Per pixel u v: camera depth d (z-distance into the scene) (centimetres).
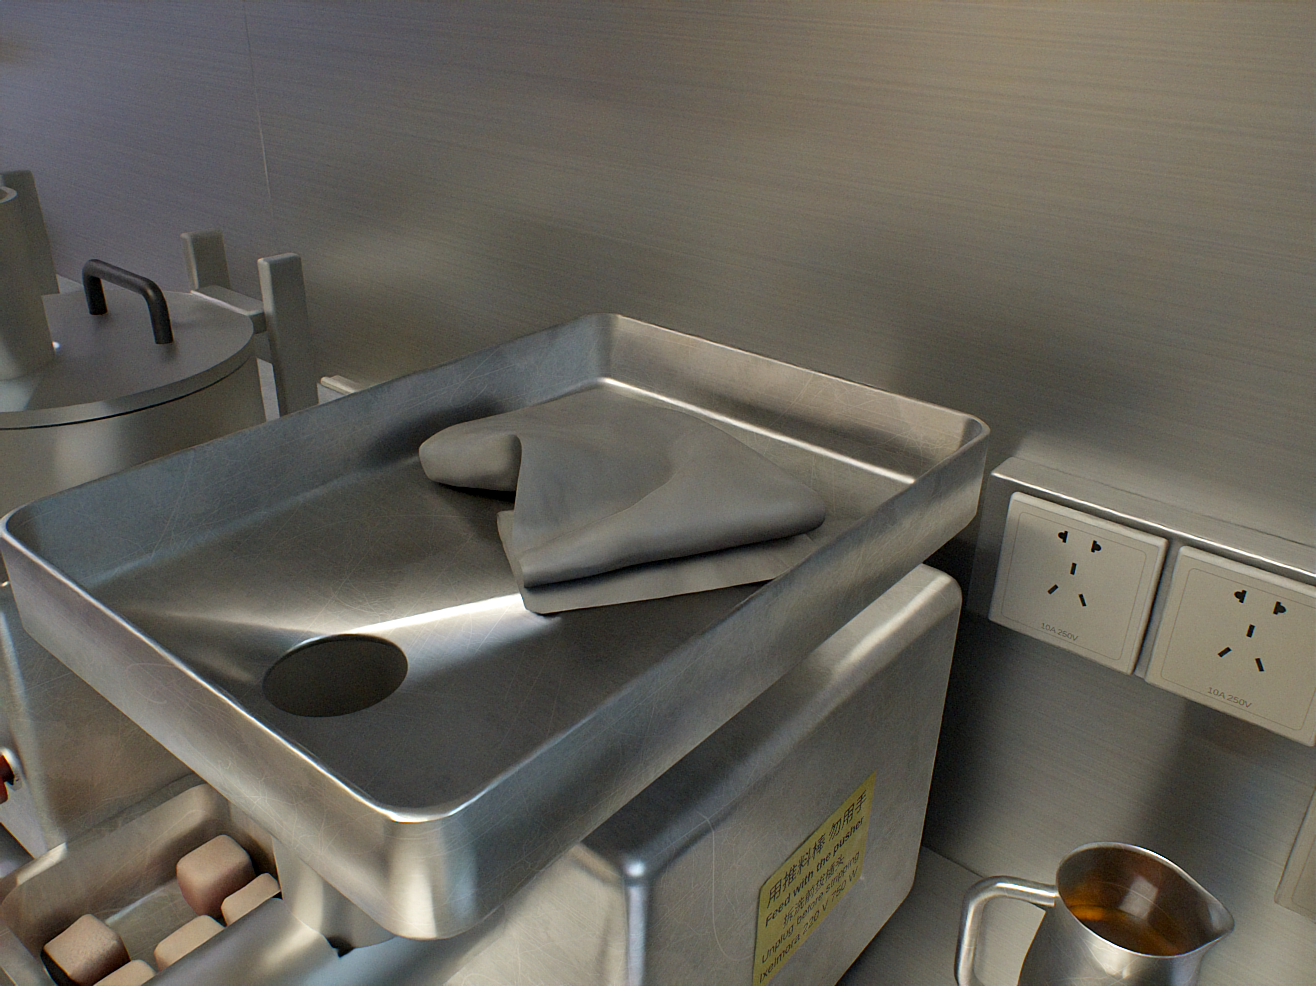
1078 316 60.8
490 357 61.3
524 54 79.9
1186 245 56.0
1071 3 55.6
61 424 65.4
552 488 49.6
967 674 73.6
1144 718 66.5
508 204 86.2
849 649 56.3
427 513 53.7
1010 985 70.6
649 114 74.6
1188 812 66.7
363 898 31.7
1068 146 58.1
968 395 66.6
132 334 75.9
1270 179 52.7
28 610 42.7
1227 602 56.9
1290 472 56.6
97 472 67.2
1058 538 61.7
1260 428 56.8
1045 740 71.5
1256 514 58.3
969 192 62.3
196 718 35.3
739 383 62.6
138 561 48.4
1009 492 63.7
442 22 84.1
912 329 67.5
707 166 73.1
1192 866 67.8
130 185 123.5
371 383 106.5
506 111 83.0
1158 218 56.5
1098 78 56.0
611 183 78.8
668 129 74.1
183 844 76.0
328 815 31.3
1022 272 61.9
